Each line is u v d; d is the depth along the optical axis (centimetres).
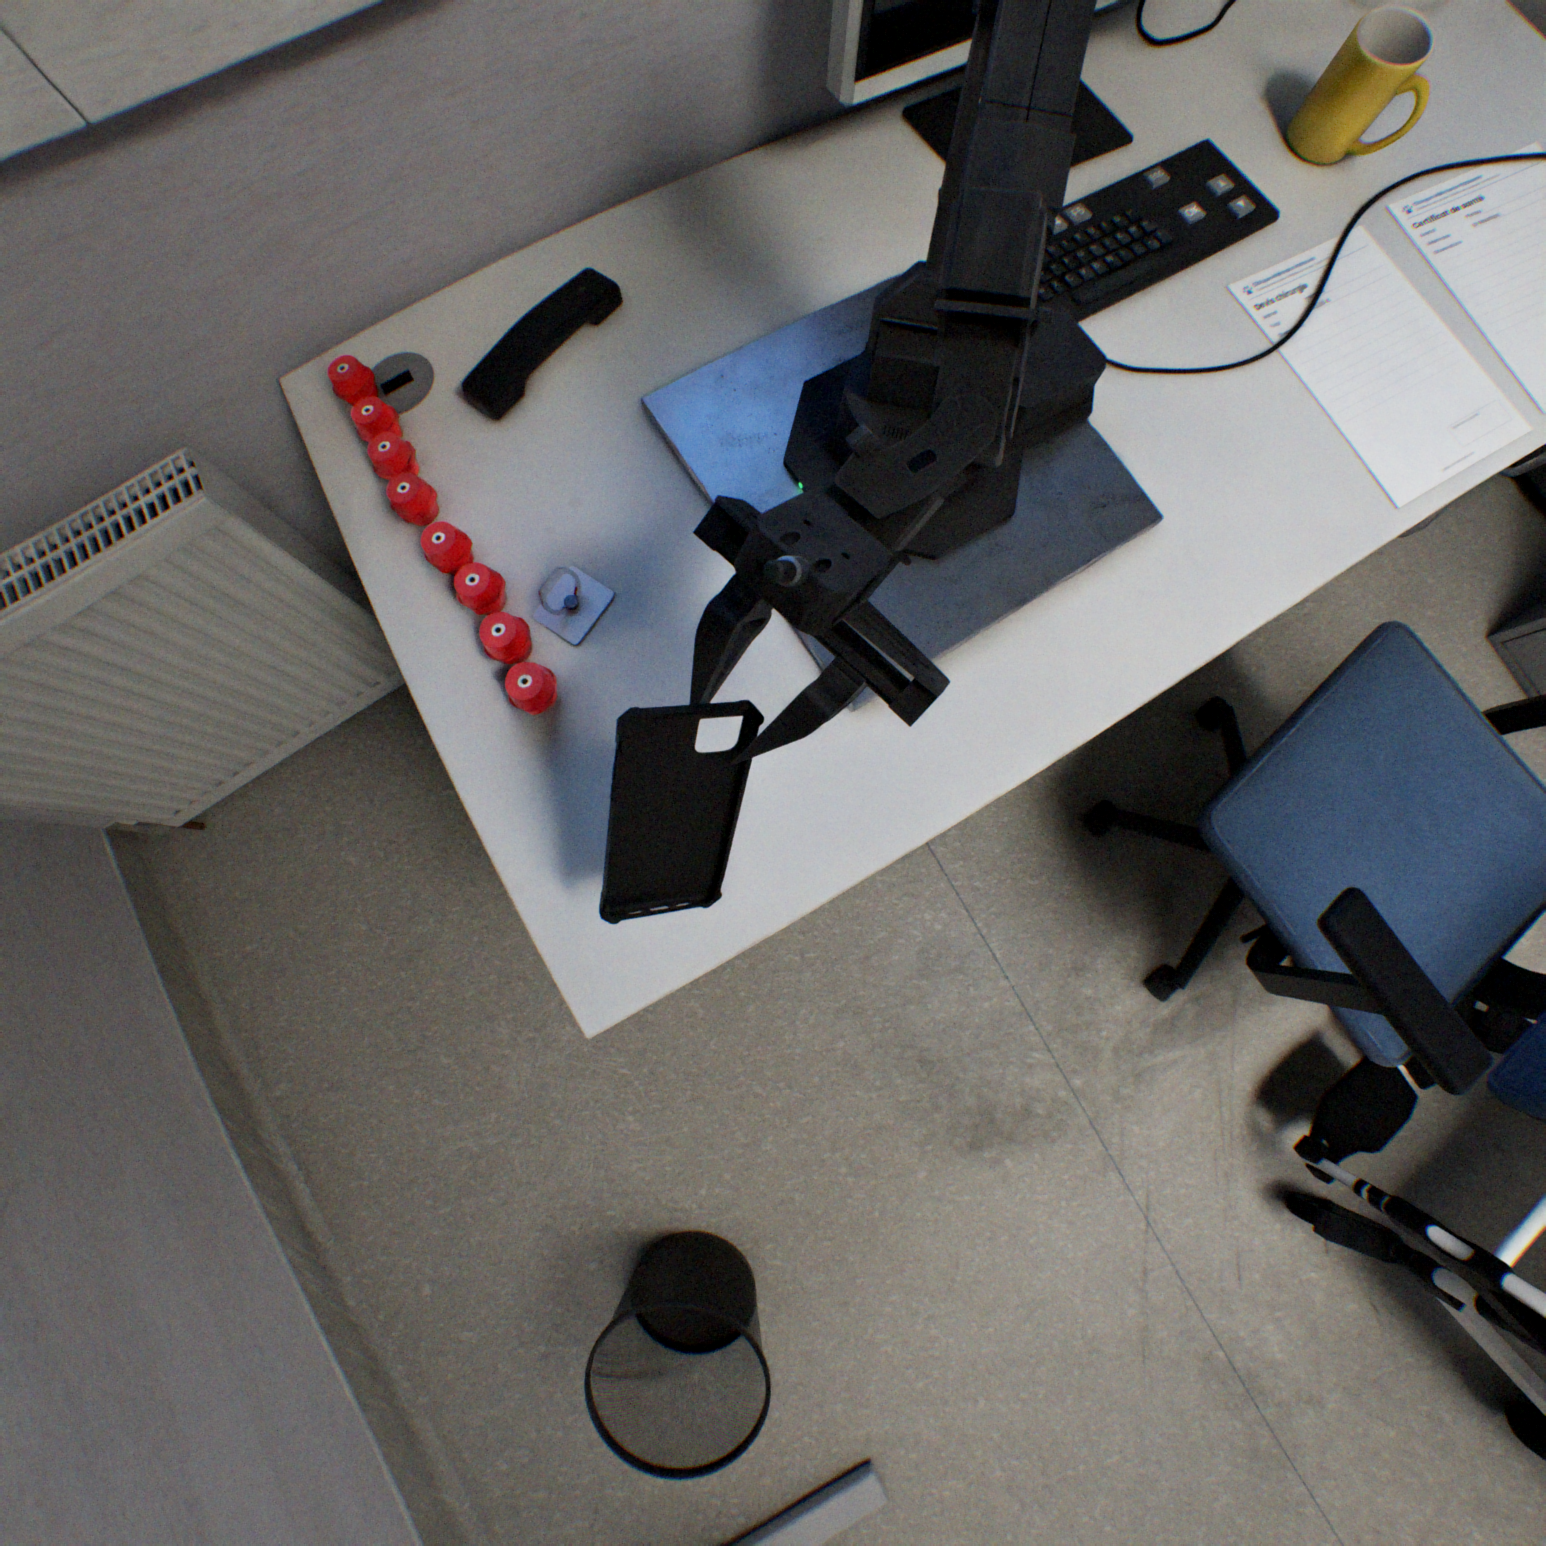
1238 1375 116.4
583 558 64.0
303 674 103.3
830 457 63.3
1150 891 131.5
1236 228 70.0
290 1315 105.0
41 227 48.0
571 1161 123.1
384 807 133.4
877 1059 126.6
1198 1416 115.3
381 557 64.1
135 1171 94.9
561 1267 119.8
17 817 105.3
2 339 52.3
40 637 67.7
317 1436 97.8
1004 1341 117.8
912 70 59.4
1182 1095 125.2
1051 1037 127.2
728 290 69.1
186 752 101.7
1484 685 138.9
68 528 64.8
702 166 73.5
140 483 66.1
